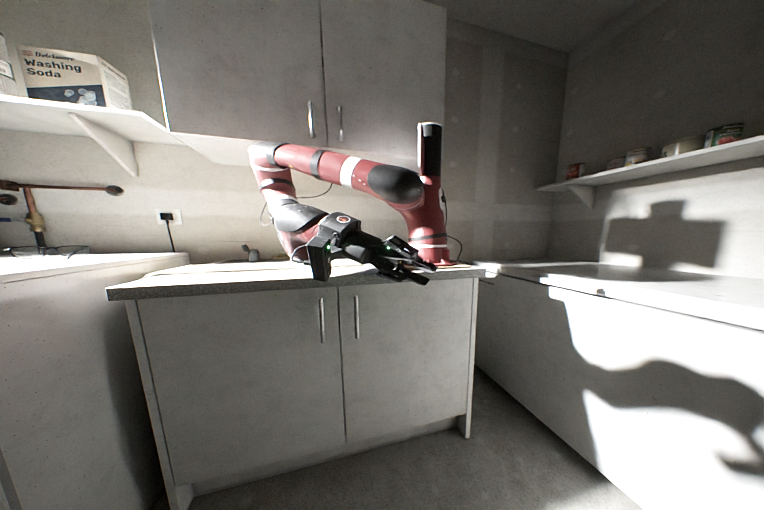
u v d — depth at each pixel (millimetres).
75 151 865
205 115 706
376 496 710
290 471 786
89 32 826
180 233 996
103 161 891
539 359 944
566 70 1414
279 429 687
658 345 597
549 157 1483
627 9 1129
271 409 671
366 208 1205
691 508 557
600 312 721
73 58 705
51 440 448
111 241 936
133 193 931
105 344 566
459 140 1290
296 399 687
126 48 859
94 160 883
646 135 1089
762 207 812
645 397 628
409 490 726
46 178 854
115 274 603
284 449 702
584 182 1203
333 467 799
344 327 694
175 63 668
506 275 1124
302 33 743
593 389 753
